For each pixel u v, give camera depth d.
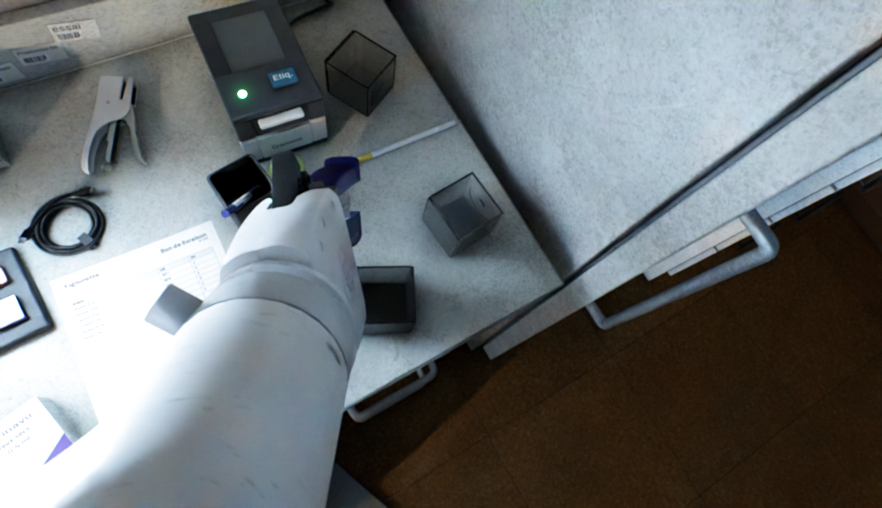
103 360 0.663
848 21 0.354
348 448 1.523
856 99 0.371
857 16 0.349
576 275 0.863
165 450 0.128
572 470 1.606
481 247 0.798
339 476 1.484
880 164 1.044
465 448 1.576
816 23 0.371
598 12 0.545
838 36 0.363
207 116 0.795
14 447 0.593
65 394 0.644
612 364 1.738
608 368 1.731
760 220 0.522
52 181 0.725
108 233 0.715
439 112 0.864
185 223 0.736
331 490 1.469
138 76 0.797
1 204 0.705
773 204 1.279
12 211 0.704
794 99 0.409
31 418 0.604
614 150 0.621
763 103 0.431
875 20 0.342
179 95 0.798
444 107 0.869
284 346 0.186
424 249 0.782
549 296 0.990
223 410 0.146
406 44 0.898
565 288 0.892
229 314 0.196
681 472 1.659
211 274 0.719
